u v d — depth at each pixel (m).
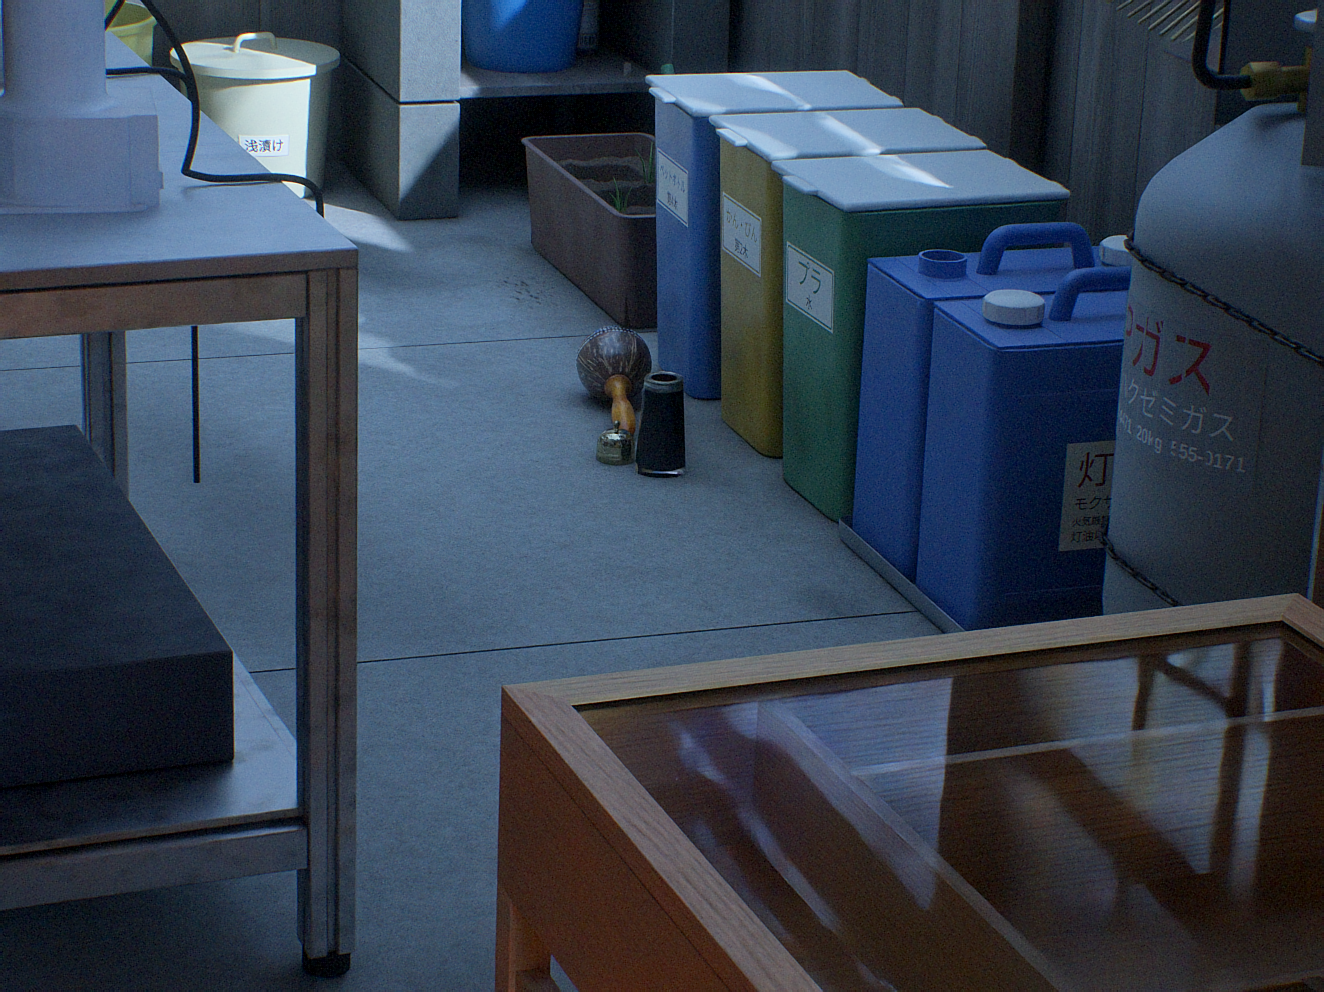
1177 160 2.966
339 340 2.398
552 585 3.453
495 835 2.845
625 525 3.647
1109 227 3.865
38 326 2.307
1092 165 3.897
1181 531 2.948
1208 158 2.914
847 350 3.595
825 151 3.763
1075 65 3.921
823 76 4.185
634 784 1.876
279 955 2.612
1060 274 3.480
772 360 3.851
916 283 3.422
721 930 1.703
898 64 4.456
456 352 4.286
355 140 5.201
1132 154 3.792
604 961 1.868
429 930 2.664
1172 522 2.953
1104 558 3.320
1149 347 2.942
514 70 5.059
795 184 3.601
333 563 2.464
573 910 1.914
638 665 3.242
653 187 4.666
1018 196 3.591
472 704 3.130
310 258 2.367
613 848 1.836
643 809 1.844
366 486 3.745
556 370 4.223
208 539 3.552
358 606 3.372
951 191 3.588
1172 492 2.945
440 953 2.625
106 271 2.311
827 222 3.584
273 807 2.536
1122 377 3.022
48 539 2.818
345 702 2.499
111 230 2.400
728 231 3.926
